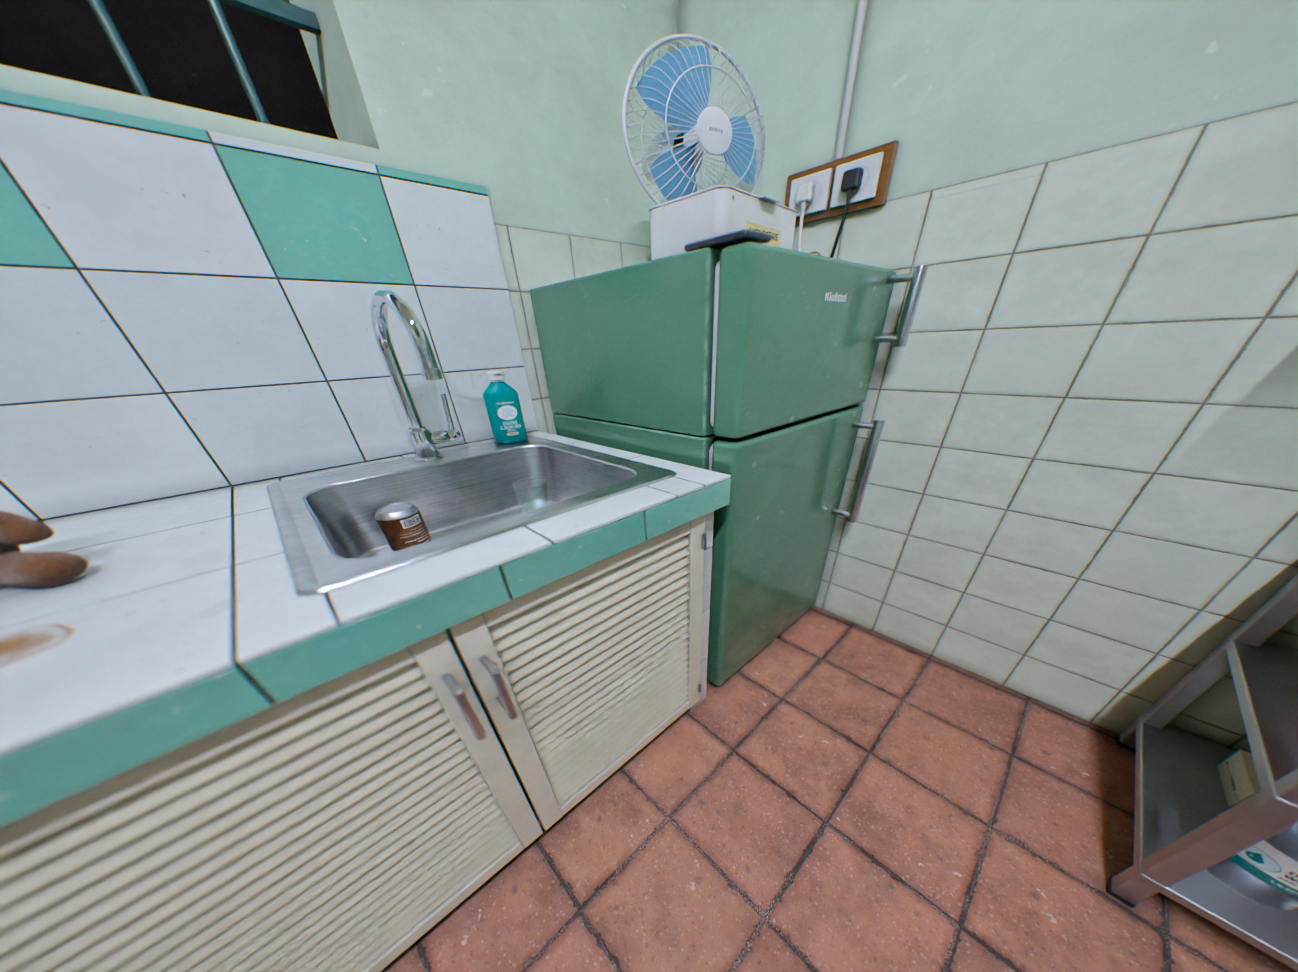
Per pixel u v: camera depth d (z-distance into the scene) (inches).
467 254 30.99
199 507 23.47
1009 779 31.28
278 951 16.90
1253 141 19.79
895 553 41.50
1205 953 22.30
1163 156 21.65
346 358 28.51
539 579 17.79
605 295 27.60
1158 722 30.94
